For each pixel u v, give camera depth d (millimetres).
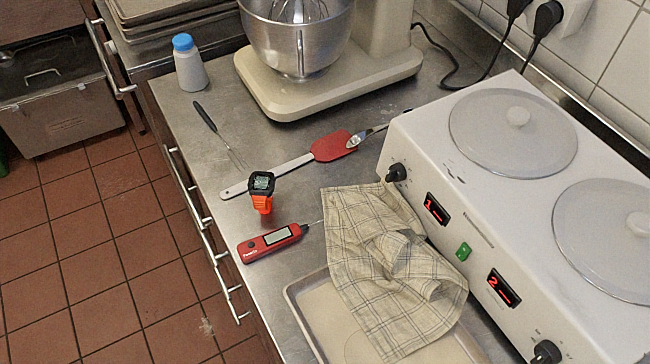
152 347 1556
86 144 2106
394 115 940
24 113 1834
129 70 1029
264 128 918
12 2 1509
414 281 669
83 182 1976
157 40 1089
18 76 1870
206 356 1539
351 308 689
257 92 918
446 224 695
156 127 1183
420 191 730
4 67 1882
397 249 684
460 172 677
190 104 959
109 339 1572
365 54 982
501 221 626
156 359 1532
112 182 1976
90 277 1710
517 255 595
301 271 730
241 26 1123
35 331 1588
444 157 694
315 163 864
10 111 1805
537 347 581
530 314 598
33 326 1599
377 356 648
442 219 693
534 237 611
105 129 2069
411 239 707
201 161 866
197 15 1092
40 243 1796
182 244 1794
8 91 1816
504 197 650
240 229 777
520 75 808
